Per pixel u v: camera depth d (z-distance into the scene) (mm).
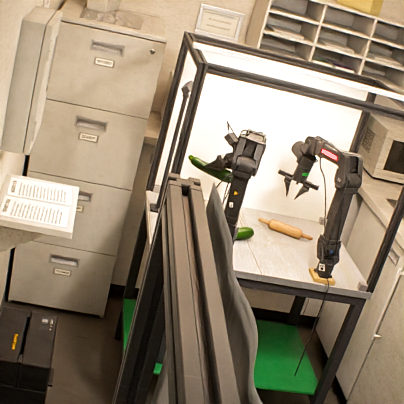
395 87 3311
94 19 2804
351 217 3429
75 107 2862
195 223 707
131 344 872
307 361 2976
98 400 2741
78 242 3115
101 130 2913
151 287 841
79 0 3266
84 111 2873
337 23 3430
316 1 3101
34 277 3163
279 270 2521
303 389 2770
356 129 2917
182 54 2696
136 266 3025
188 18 3368
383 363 2716
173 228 680
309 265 2628
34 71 1837
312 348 3540
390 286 2817
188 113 2185
